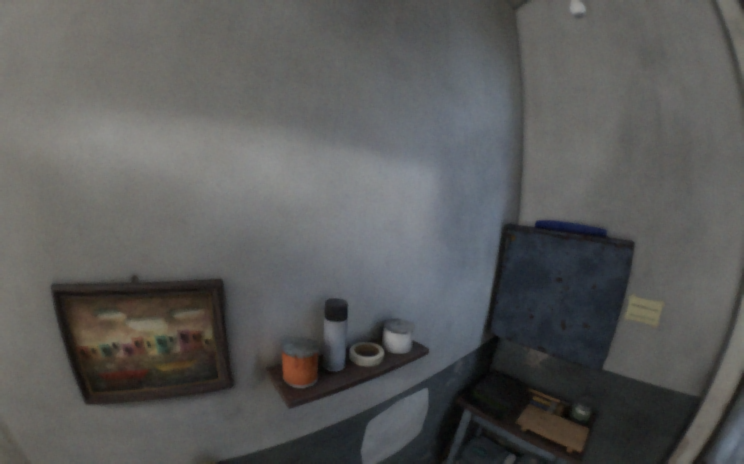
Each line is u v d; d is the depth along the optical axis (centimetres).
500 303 139.8
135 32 33.9
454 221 109.1
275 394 67.0
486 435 161.6
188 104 45.5
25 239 25.9
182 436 49.3
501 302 139.4
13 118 20.3
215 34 45.2
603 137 110.8
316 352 60.8
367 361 71.0
